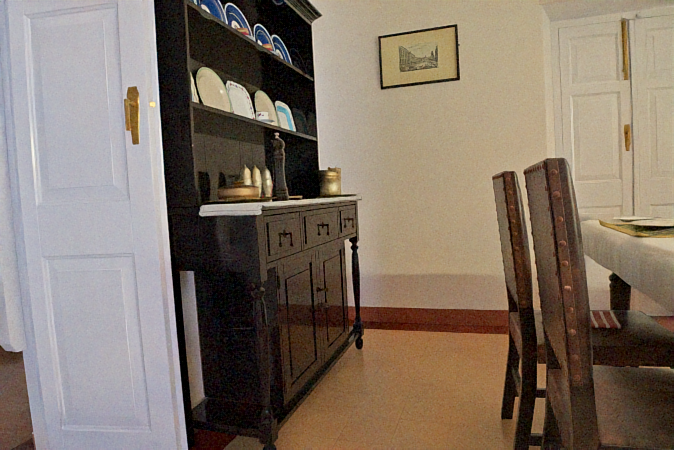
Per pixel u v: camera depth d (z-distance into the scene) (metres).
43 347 1.429
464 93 2.899
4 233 1.429
